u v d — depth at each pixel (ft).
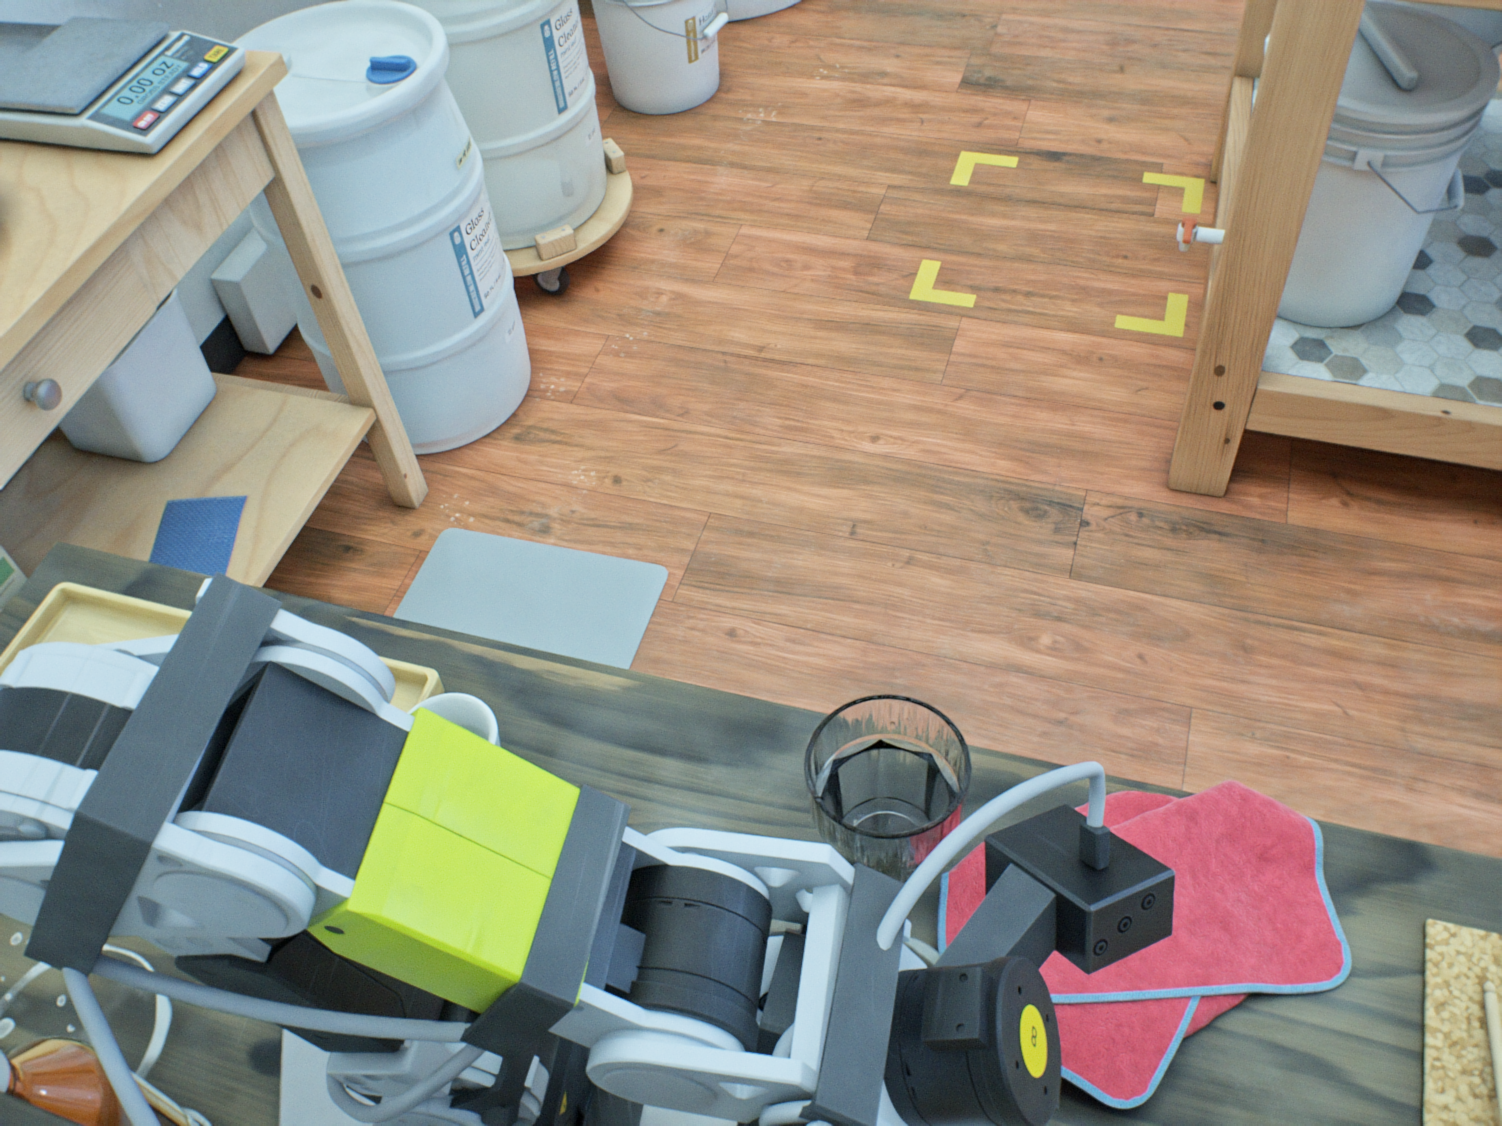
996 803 1.463
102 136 4.696
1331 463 6.779
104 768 1.048
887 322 7.780
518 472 7.219
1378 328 6.277
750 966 1.363
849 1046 1.279
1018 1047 1.382
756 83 9.659
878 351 7.620
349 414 6.494
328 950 1.421
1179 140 8.769
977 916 1.699
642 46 9.032
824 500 6.898
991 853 1.758
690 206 8.708
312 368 7.949
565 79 7.276
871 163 8.864
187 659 1.130
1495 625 6.041
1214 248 6.766
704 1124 2.020
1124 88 9.236
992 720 5.944
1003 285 7.918
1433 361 6.101
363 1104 1.482
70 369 4.528
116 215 4.510
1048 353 7.494
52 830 1.153
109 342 4.685
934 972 1.404
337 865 1.151
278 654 1.195
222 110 4.920
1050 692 6.015
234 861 1.069
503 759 1.299
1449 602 6.148
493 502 7.087
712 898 1.370
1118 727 5.864
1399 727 5.738
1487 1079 1.987
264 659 1.194
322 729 1.196
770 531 6.789
